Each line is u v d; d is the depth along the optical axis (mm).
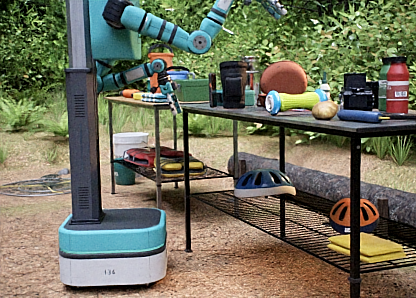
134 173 5097
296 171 4271
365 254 1981
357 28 4982
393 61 2182
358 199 1849
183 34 2478
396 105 2185
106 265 2593
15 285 2755
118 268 2596
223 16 2492
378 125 1834
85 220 2705
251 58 3047
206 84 3813
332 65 5472
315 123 1964
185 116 3093
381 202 3325
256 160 4821
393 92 2184
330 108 2039
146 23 2439
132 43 2566
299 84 2635
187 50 2500
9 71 9709
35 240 3471
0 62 9429
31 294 2640
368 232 2311
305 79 2640
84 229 2614
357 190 1844
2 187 5096
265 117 2263
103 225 2674
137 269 2600
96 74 2740
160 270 2657
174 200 4435
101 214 2799
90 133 2666
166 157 4462
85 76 2629
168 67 4466
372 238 2110
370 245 2025
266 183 2932
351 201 1857
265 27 9102
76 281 2603
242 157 5026
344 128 1824
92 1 2528
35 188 5021
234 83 2662
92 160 2684
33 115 7717
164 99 3720
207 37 2486
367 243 2050
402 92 2177
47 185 5075
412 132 1893
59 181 5127
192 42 2480
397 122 1917
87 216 2706
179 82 3843
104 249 2585
